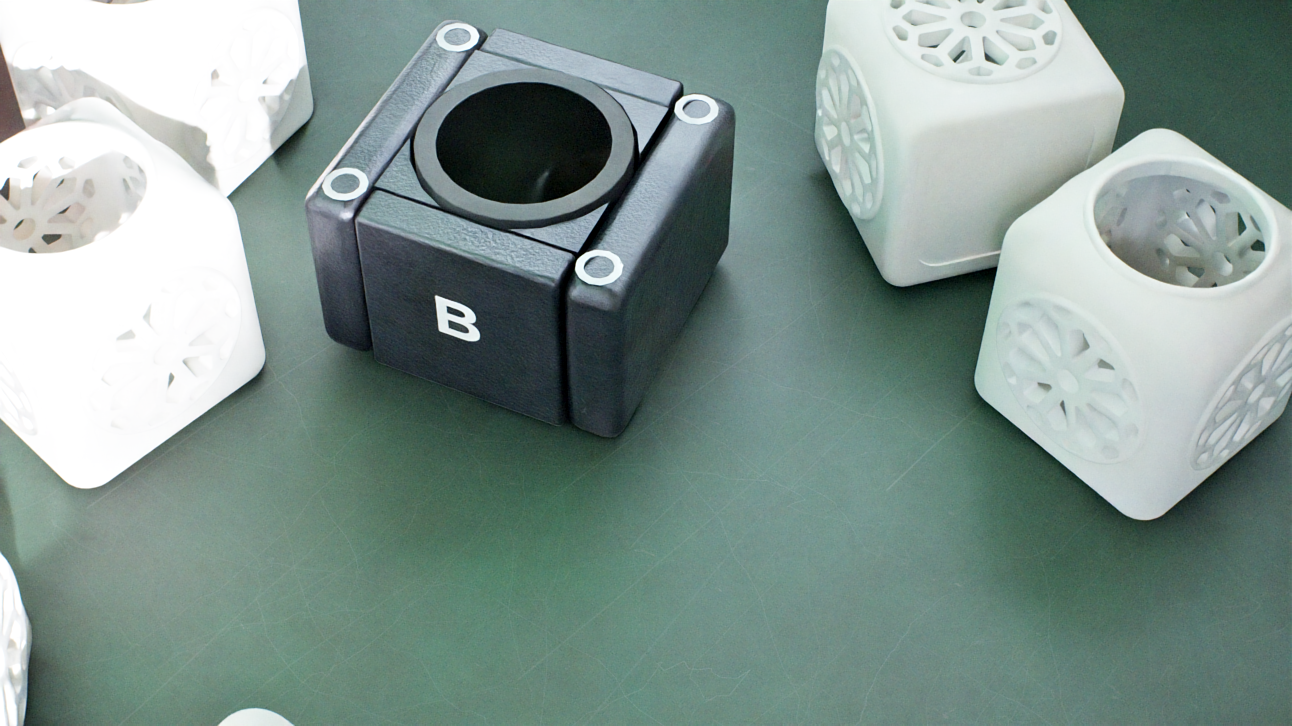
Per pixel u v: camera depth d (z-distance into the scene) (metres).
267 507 0.582
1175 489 0.574
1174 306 0.535
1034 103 0.592
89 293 0.537
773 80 0.709
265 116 0.659
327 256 0.583
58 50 0.612
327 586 0.565
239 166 0.661
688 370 0.620
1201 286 0.612
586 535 0.578
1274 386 0.576
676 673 0.548
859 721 0.539
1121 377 0.547
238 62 0.636
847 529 0.581
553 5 0.734
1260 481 0.595
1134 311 0.538
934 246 0.628
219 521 0.579
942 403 0.613
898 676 0.548
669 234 0.570
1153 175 0.602
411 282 0.575
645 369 0.593
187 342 0.573
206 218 0.557
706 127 0.591
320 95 0.700
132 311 0.550
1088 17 0.736
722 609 0.562
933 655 0.553
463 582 0.566
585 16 0.731
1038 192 0.623
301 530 0.577
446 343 0.590
